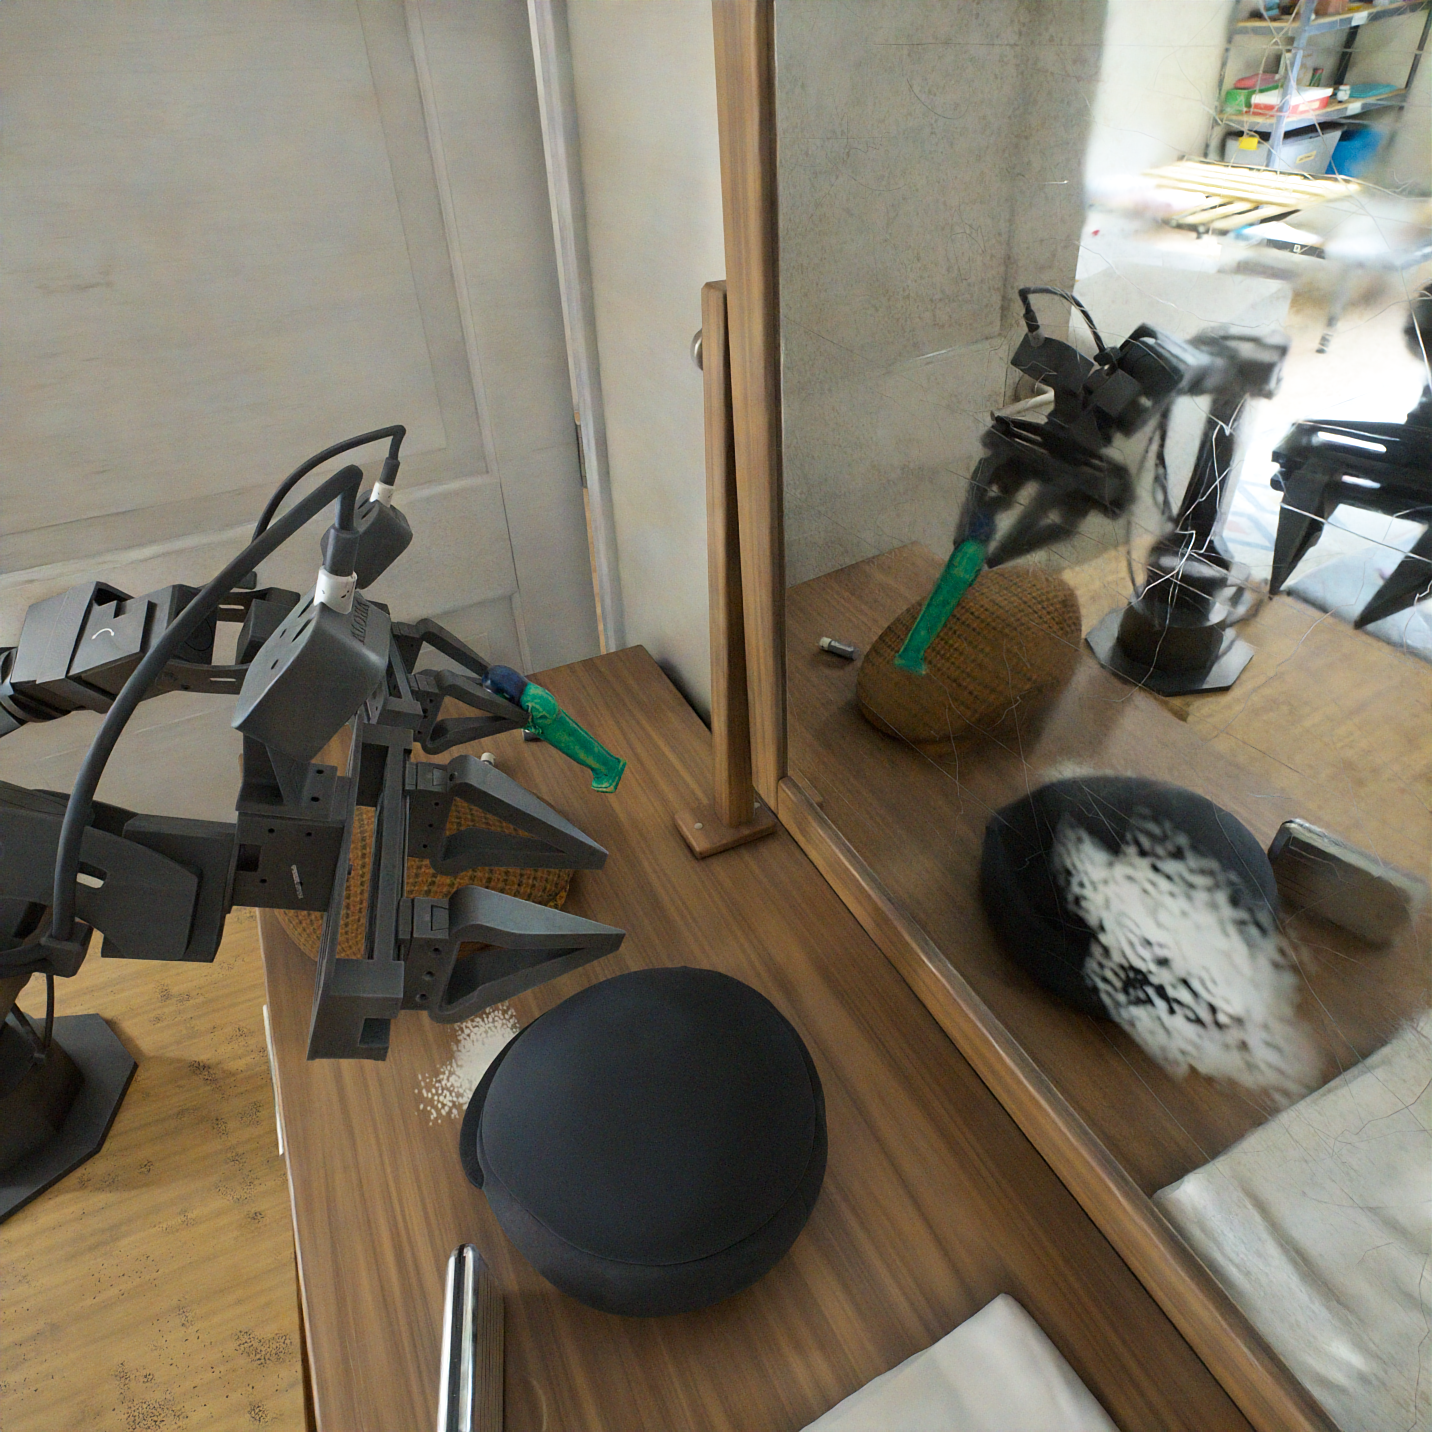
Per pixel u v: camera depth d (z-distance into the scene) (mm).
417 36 897
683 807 930
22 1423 659
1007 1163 641
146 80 817
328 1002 284
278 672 275
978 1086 687
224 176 880
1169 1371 543
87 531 988
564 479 1227
